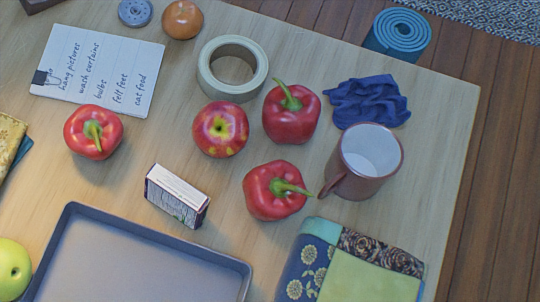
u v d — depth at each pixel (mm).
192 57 1045
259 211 863
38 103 1016
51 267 890
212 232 908
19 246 846
